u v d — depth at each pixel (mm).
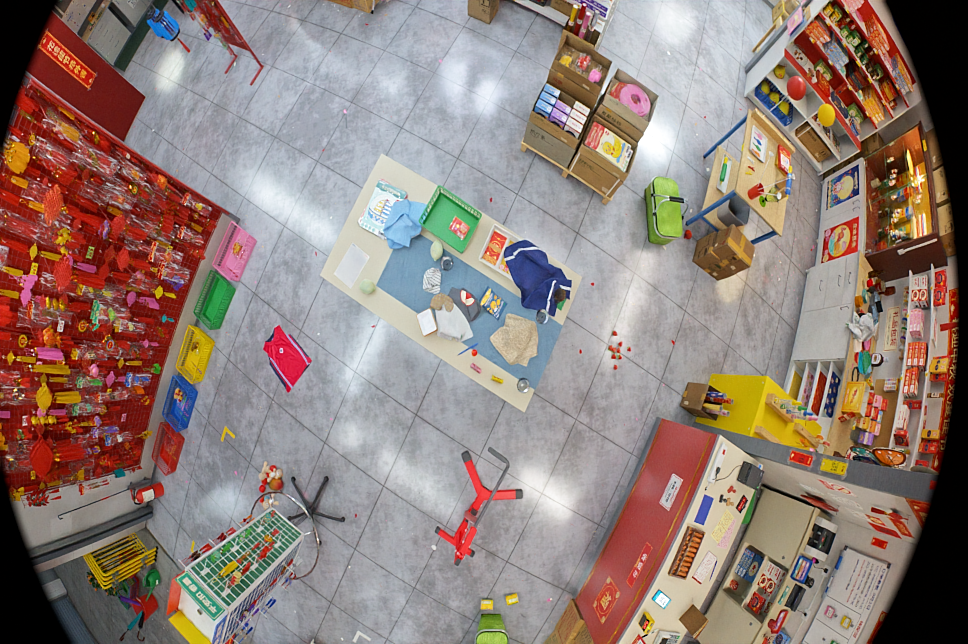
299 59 3183
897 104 1548
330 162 3060
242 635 2618
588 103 2507
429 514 2776
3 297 740
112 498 2131
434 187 2240
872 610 964
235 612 1293
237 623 1370
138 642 2505
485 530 2762
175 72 3230
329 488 2793
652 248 2978
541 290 2139
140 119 3179
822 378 2382
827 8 1639
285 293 2949
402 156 3059
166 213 1989
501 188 3027
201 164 3085
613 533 2623
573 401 2859
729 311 2923
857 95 1965
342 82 3143
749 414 2165
